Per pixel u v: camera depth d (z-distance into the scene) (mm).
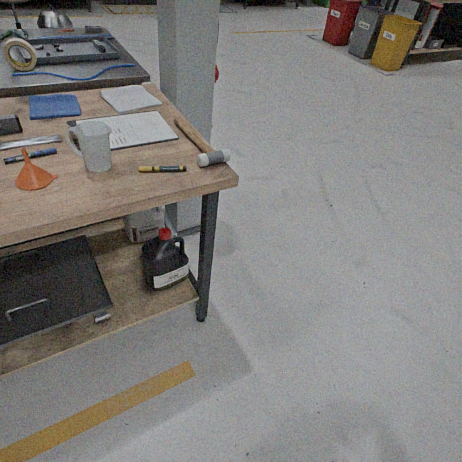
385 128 3521
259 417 1414
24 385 1399
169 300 1518
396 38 4581
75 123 1190
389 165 2996
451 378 1634
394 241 2290
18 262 1559
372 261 2132
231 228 2200
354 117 3626
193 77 1503
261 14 6449
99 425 1328
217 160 1095
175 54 1403
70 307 1368
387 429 1438
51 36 1727
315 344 1681
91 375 1457
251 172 2677
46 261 1572
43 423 1311
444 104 4196
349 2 5066
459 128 3733
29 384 1404
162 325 1660
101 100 1340
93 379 1446
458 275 2131
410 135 3470
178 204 1958
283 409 1447
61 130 1153
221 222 2230
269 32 5619
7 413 1322
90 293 1431
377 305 1894
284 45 5195
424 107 4052
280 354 1623
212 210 1195
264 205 2405
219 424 1378
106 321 1413
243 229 2206
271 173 2699
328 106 3754
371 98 4065
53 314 1338
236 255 2039
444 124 3764
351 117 3618
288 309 1808
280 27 5927
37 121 1177
